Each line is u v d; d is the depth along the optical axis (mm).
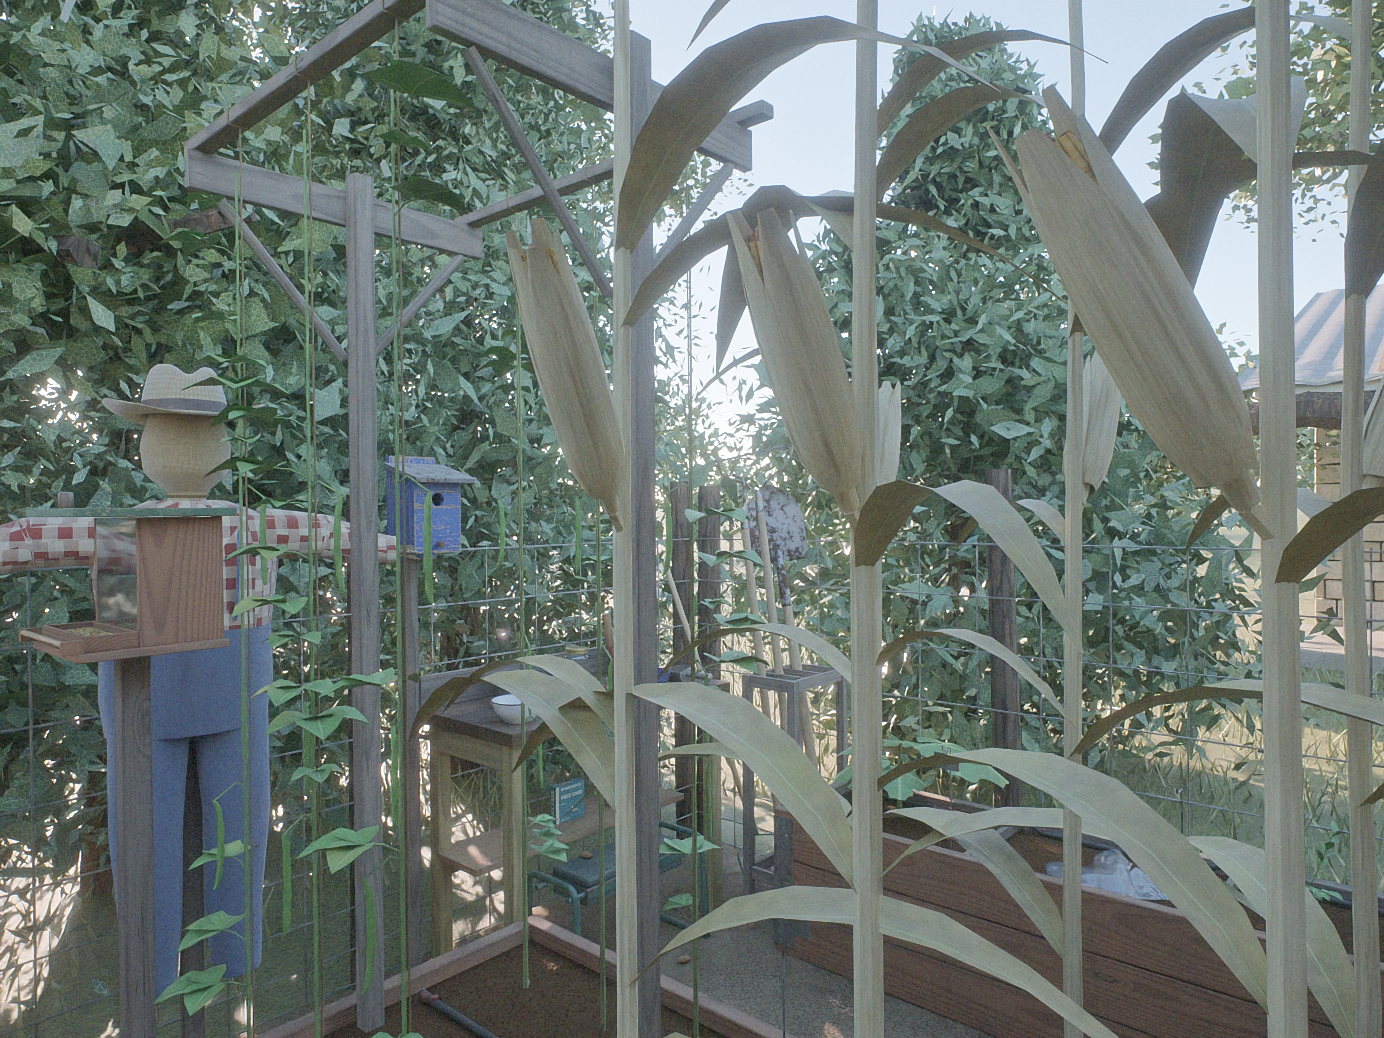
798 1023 2393
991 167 4751
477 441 4636
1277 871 507
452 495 2503
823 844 704
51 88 2779
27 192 2343
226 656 1906
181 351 2591
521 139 1074
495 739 2391
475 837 2747
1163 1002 2053
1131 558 4048
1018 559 443
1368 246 830
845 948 2618
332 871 1015
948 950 749
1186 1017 2022
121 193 2357
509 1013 1709
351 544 1666
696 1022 1496
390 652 3053
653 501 1189
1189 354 461
